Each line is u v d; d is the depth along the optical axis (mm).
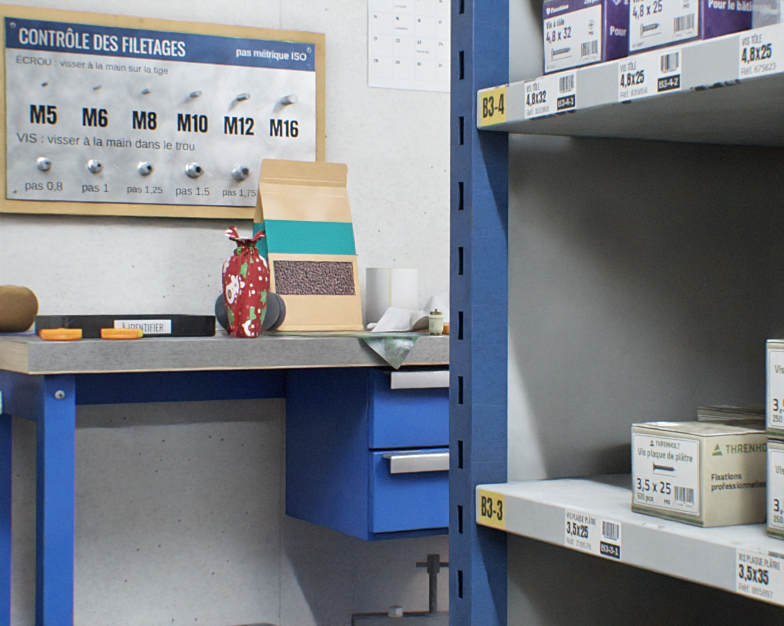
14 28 2366
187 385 2474
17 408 2183
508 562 1259
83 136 2416
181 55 2486
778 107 1049
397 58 2695
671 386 1330
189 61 2492
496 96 1167
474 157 1197
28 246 2411
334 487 2366
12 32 2365
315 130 2599
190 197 2496
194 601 2543
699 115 1096
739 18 992
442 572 2753
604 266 1297
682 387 1336
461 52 1229
